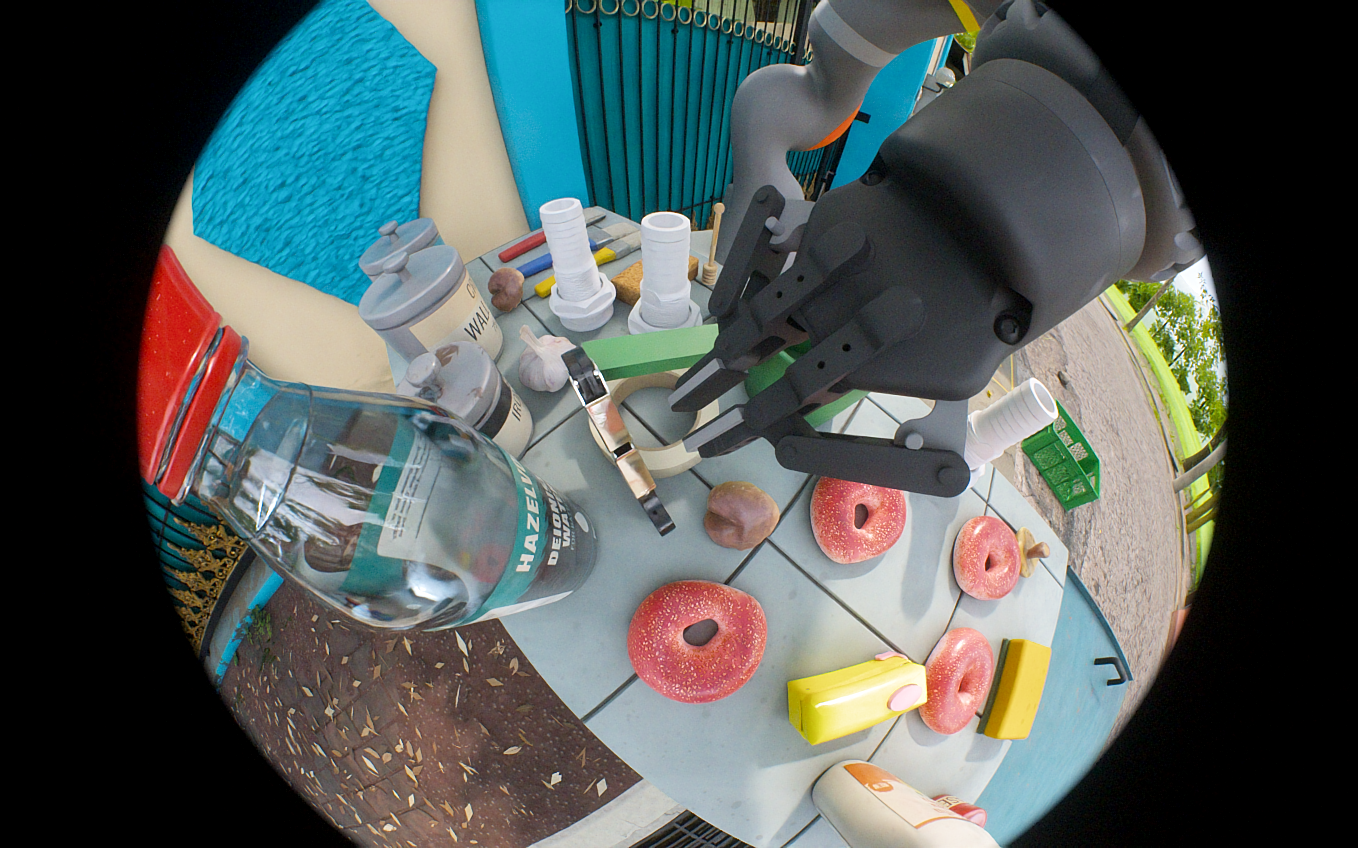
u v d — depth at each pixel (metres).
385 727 0.266
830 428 0.266
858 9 0.139
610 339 0.182
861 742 0.124
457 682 0.375
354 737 0.213
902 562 0.200
